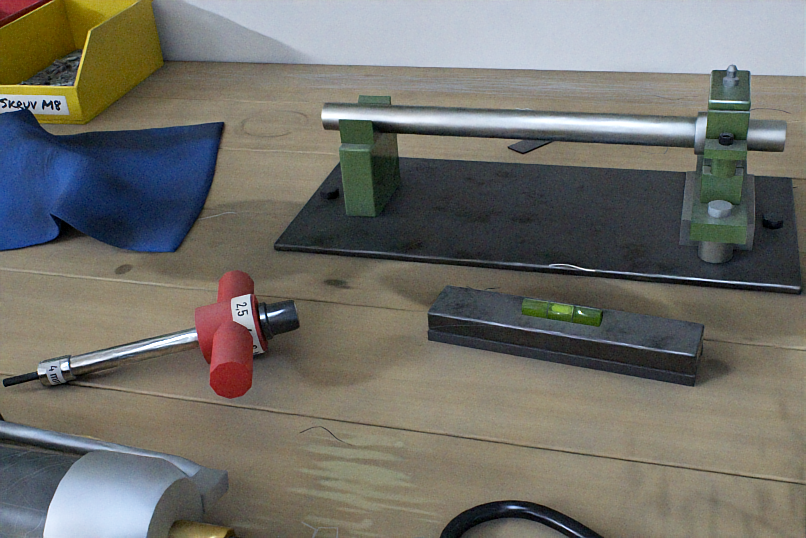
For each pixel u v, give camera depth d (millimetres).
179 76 1004
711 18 873
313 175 771
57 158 732
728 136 580
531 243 639
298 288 626
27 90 902
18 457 417
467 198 702
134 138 863
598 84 890
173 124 890
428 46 966
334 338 574
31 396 549
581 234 644
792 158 729
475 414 504
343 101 905
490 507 436
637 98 854
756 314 561
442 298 565
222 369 500
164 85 984
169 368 561
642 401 503
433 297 604
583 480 457
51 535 387
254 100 927
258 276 643
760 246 612
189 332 553
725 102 574
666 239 629
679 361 505
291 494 465
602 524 433
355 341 570
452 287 574
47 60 1009
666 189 689
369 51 987
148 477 396
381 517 447
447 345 559
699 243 600
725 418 486
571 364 533
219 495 442
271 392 534
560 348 530
